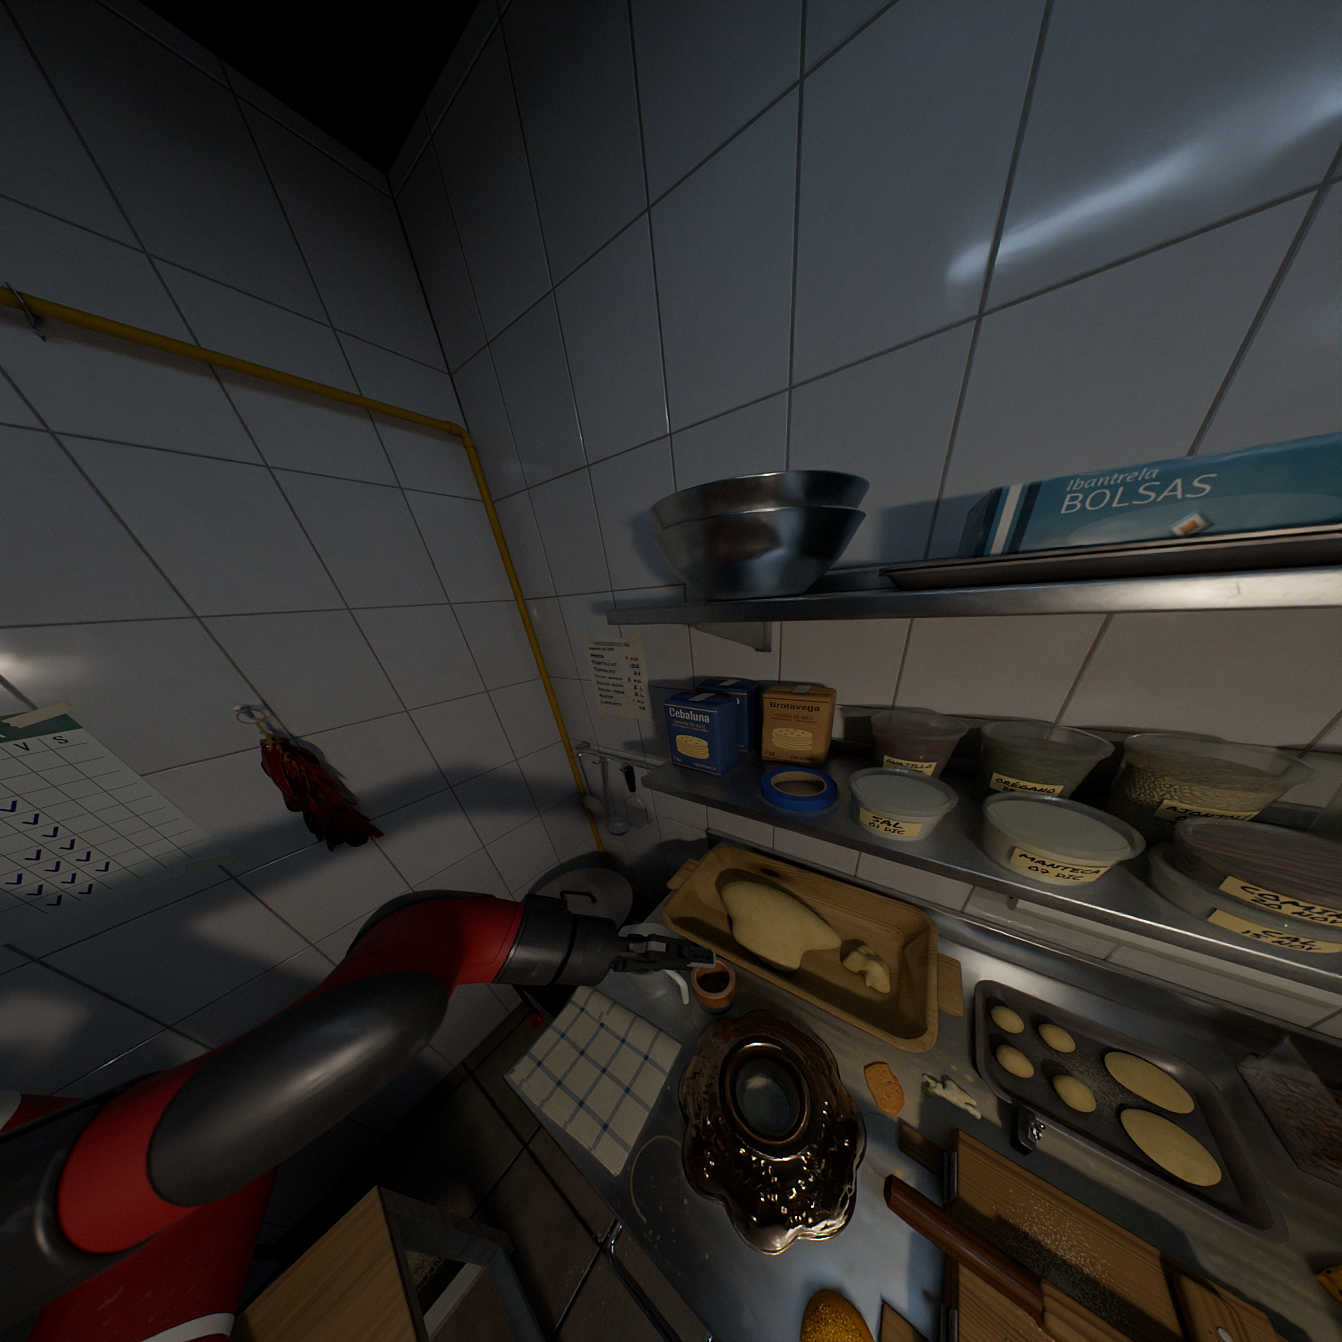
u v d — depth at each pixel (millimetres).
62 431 467
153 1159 159
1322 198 270
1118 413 360
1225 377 323
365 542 727
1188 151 286
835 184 386
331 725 745
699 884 882
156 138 475
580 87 455
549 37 449
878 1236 422
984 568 299
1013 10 296
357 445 688
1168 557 248
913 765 505
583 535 795
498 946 325
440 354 758
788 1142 449
